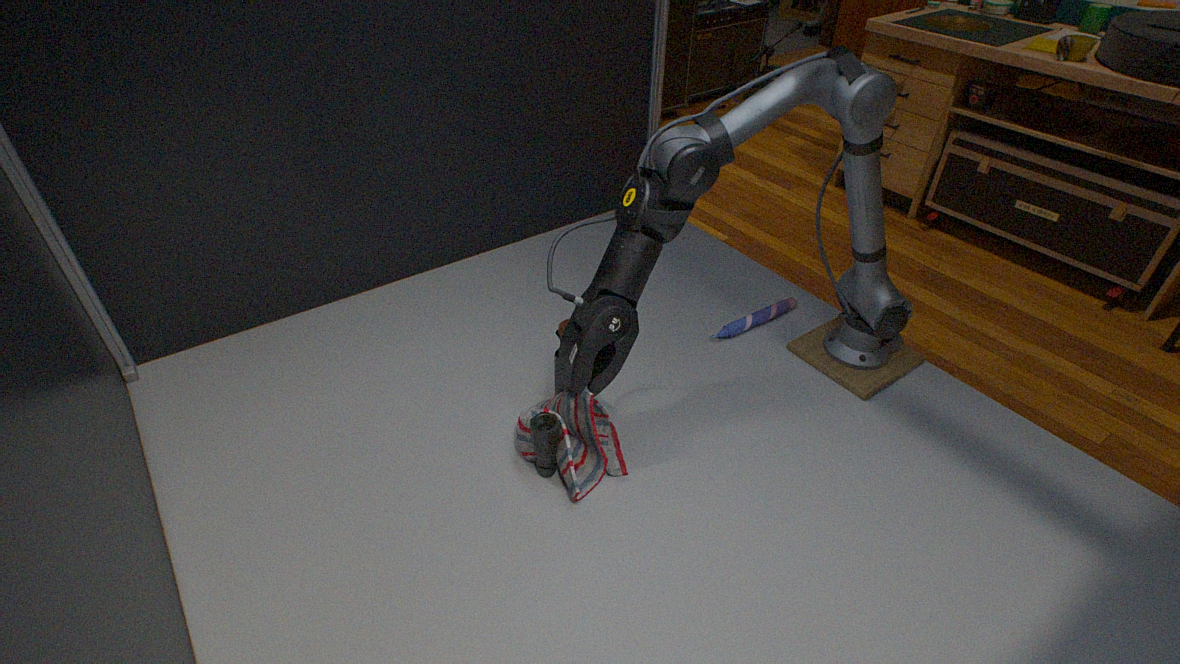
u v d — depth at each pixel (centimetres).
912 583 78.5
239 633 72.9
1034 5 279.7
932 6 300.2
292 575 78.4
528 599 76.3
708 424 98.6
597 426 95.0
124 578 58.0
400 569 79.2
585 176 142.1
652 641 72.6
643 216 79.5
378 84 106.9
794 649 72.1
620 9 126.0
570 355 83.2
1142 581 79.3
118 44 85.6
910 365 107.5
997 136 272.5
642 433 97.0
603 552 81.3
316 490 88.2
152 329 106.1
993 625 74.6
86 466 61.6
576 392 83.7
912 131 290.4
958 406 102.3
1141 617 75.7
